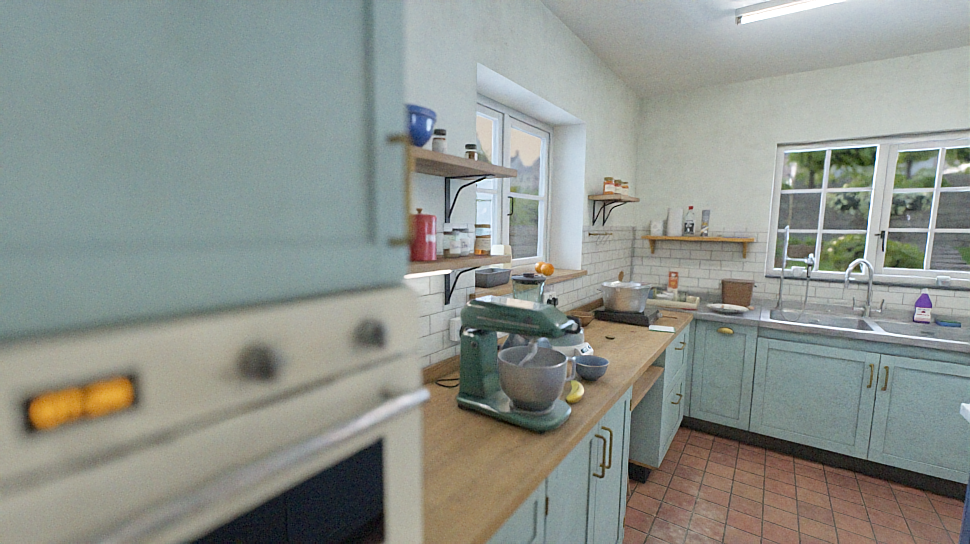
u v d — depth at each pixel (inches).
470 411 52.79
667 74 120.11
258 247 17.33
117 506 13.34
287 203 18.48
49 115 12.31
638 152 143.90
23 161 11.96
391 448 23.18
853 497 92.46
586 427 50.07
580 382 63.03
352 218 21.38
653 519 84.76
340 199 20.70
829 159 118.34
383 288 23.05
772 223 126.41
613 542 68.27
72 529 12.49
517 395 48.09
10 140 11.73
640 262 146.85
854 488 95.68
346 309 19.98
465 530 32.21
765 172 124.00
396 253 23.68
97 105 13.15
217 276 16.13
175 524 12.61
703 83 127.25
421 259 50.76
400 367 23.26
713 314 113.68
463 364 54.18
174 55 14.69
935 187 107.21
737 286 122.53
